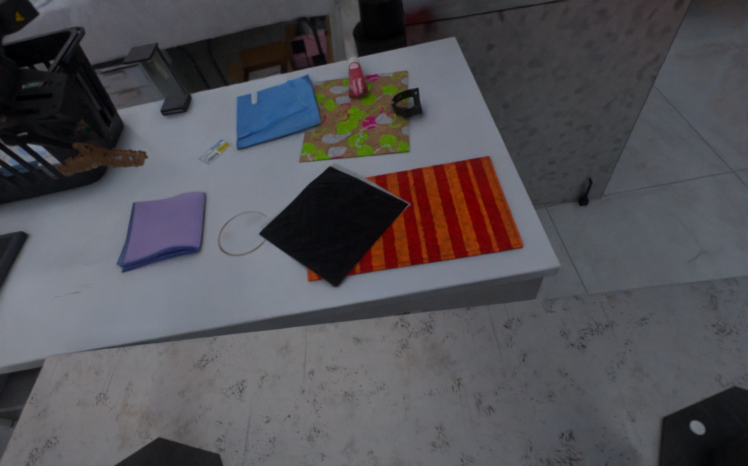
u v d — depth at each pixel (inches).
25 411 21.83
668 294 19.95
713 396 16.82
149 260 28.65
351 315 25.82
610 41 44.71
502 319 20.56
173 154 35.71
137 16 78.57
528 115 53.01
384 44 91.43
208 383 21.09
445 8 41.80
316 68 40.25
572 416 17.52
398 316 21.58
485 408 18.26
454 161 29.69
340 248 26.39
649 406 17.28
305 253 26.63
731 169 66.82
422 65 37.58
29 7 16.22
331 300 24.51
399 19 90.55
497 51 45.68
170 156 35.61
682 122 74.56
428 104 34.07
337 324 21.88
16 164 36.71
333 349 21.08
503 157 29.13
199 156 34.94
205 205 31.21
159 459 18.91
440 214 26.82
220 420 19.86
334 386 19.94
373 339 21.05
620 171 70.25
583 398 17.86
